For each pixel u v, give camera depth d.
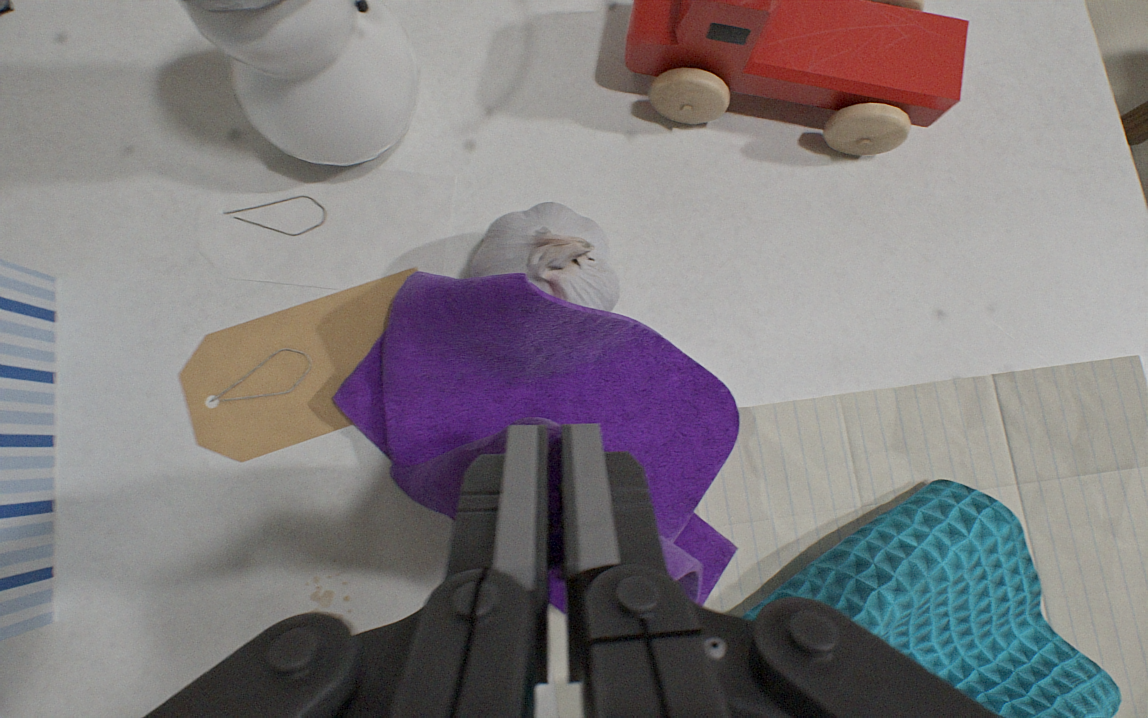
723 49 0.218
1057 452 0.237
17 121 0.247
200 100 0.250
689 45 0.219
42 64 0.250
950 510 0.213
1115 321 0.246
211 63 0.252
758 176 0.251
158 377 0.233
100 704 0.216
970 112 0.258
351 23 0.185
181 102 0.250
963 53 0.228
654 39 0.221
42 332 0.227
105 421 0.230
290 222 0.243
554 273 0.199
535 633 0.082
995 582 0.213
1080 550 0.232
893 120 0.225
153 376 0.233
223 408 0.232
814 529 0.230
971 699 0.062
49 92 0.249
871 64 0.227
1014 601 0.217
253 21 0.166
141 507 0.226
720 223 0.248
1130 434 0.239
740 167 0.251
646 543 0.089
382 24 0.207
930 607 0.209
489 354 0.211
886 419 0.237
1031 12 0.265
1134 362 0.243
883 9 0.230
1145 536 0.233
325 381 0.234
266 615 0.222
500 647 0.067
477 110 0.252
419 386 0.220
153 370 0.234
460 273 0.242
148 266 0.239
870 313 0.244
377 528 0.227
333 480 0.229
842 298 0.244
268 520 0.227
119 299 0.237
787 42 0.227
